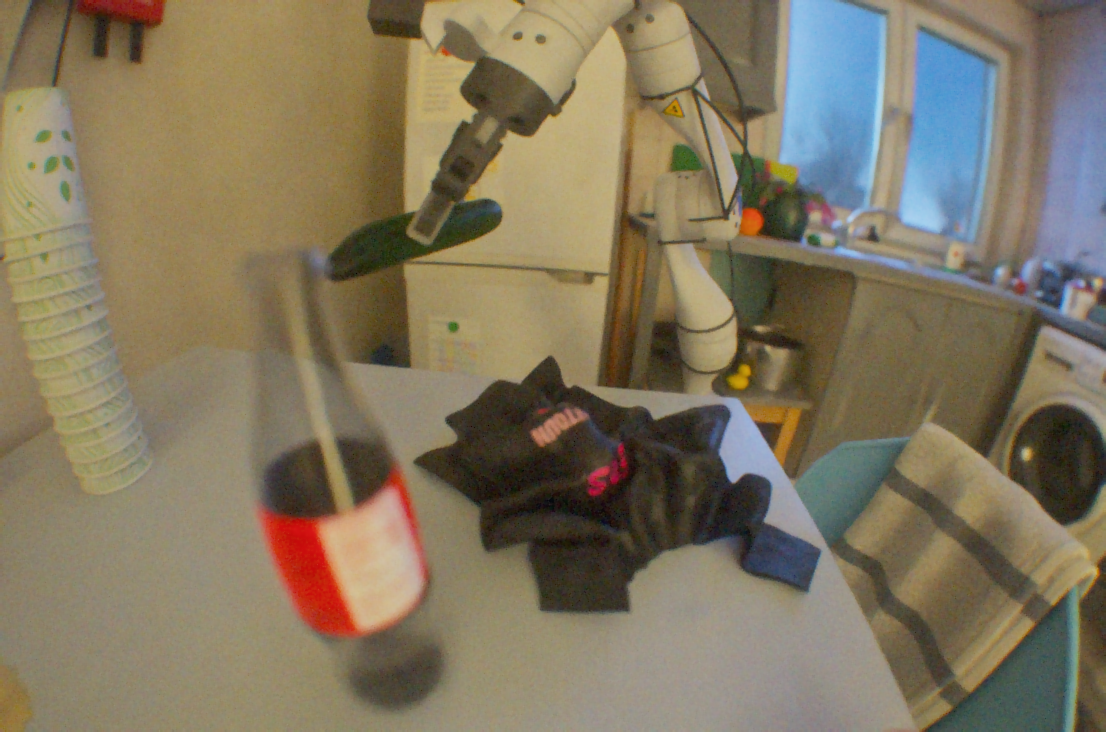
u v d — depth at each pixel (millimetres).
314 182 988
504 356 1176
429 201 290
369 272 293
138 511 242
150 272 542
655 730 161
